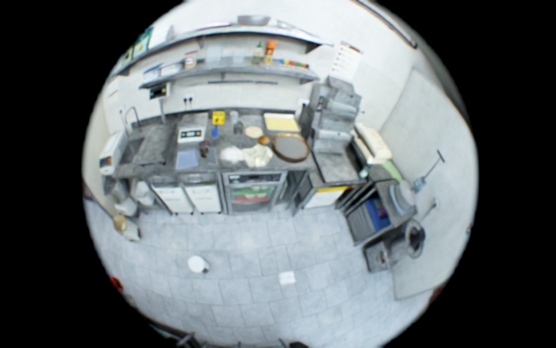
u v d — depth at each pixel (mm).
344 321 1140
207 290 1198
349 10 546
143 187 1361
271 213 1938
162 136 1005
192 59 746
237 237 1667
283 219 1923
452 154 783
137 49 295
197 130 1164
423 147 1299
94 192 537
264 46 959
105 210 783
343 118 1492
